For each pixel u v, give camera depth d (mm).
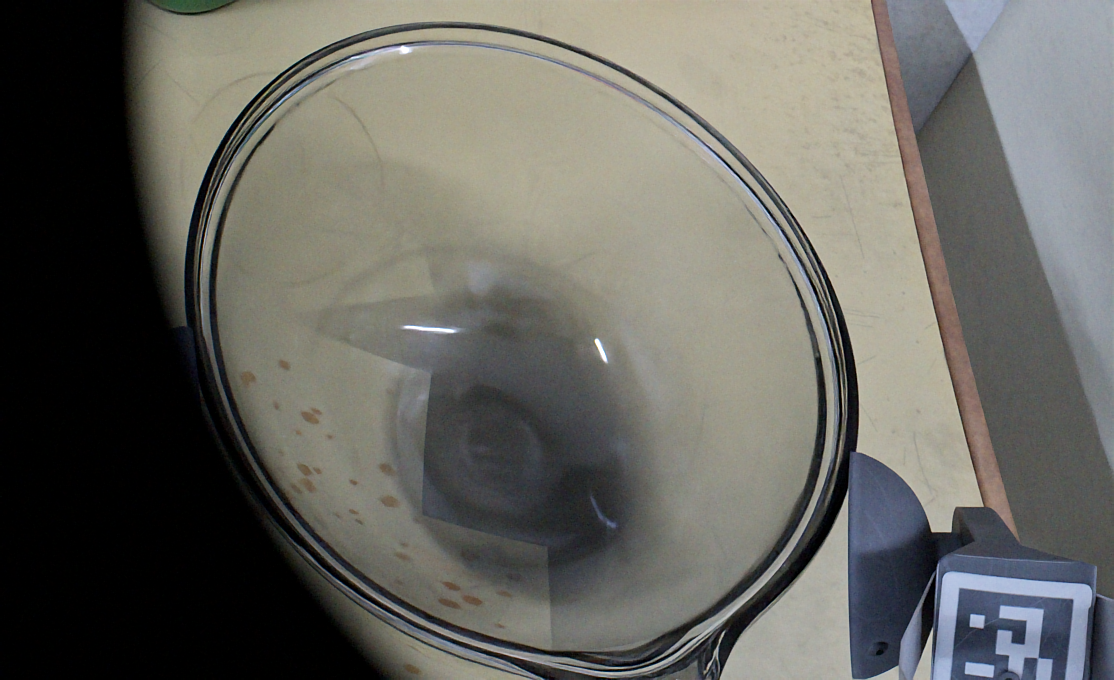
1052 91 578
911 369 247
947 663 79
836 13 376
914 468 217
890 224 293
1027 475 476
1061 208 532
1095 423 444
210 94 143
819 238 269
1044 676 77
